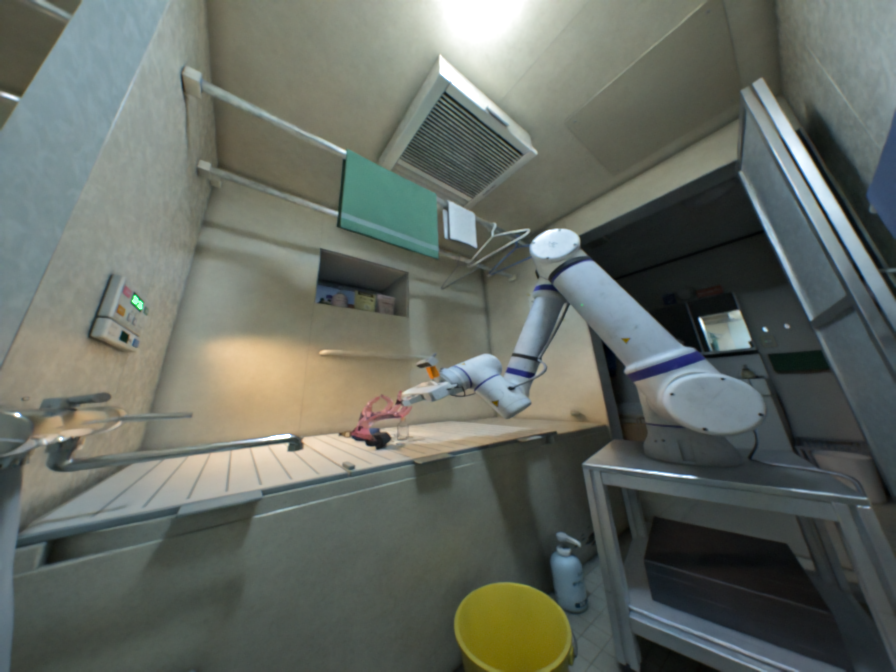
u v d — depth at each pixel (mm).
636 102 982
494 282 2014
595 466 666
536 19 755
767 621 502
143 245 601
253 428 1022
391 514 584
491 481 770
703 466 624
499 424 1386
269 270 1204
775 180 794
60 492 461
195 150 837
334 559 502
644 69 881
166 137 616
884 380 605
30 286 322
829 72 630
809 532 667
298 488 505
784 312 2042
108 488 511
